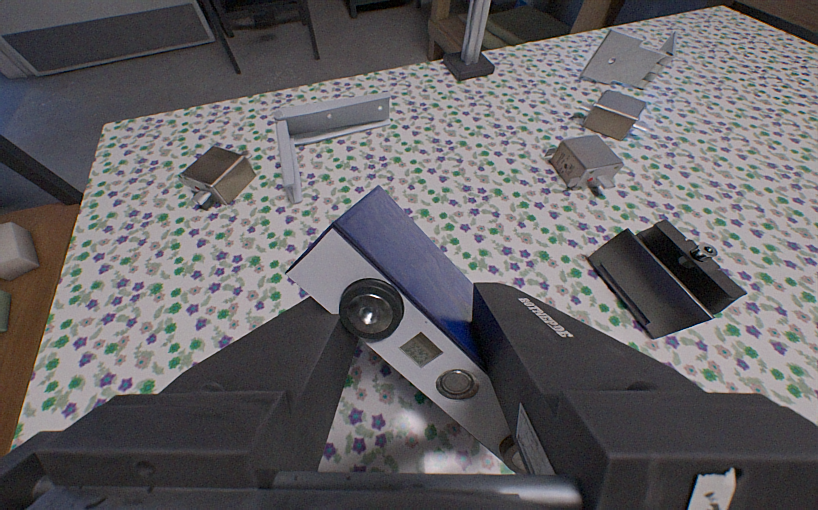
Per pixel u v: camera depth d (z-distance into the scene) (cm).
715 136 34.9
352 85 41.6
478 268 25.9
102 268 26.3
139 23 183.5
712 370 21.3
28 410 20.4
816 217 28.4
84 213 29.7
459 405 10.9
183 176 28.4
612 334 22.7
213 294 24.8
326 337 8.3
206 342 22.7
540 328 8.3
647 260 21.5
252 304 24.3
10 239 85.0
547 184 31.1
